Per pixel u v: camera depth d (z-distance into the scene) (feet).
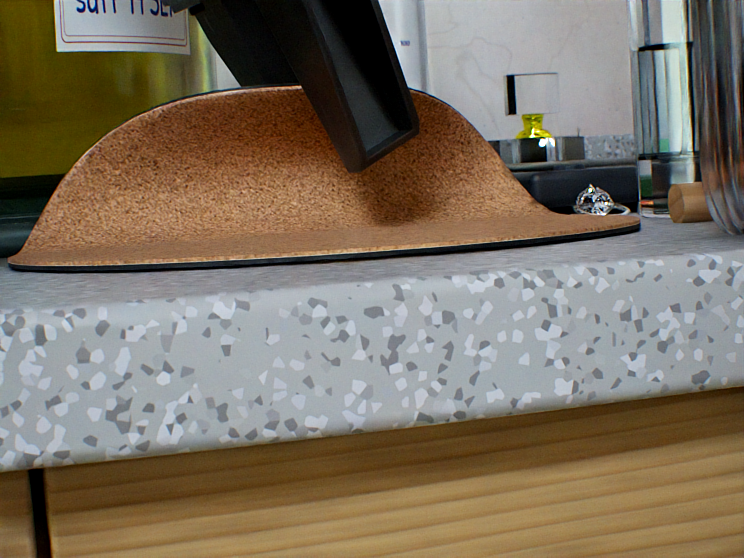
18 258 1.293
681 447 0.993
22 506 0.858
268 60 1.504
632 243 1.087
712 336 0.921
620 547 0.983
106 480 0.873
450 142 1.568
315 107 1.419
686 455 0.995
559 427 0.963
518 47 2.799
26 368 0.791
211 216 1.494
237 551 0.901
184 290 0.871
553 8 2.817
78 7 1.677
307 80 1.396
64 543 0.867
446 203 1.572
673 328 0.912
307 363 0.840
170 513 0.887
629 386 0.905
